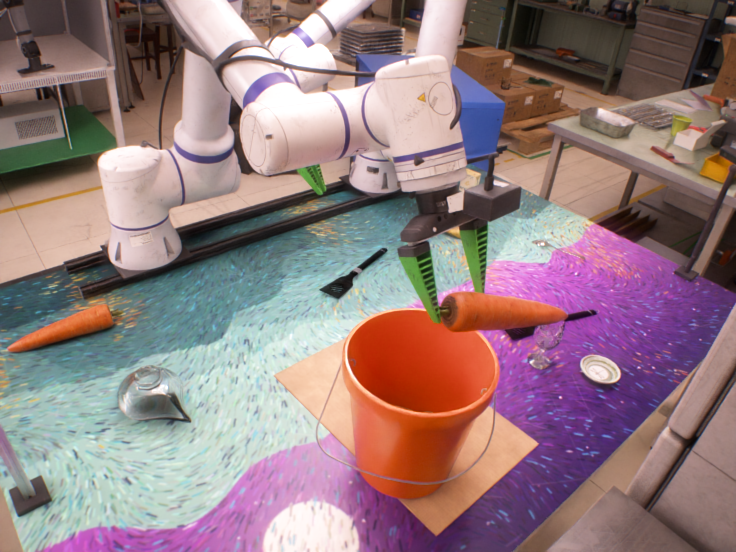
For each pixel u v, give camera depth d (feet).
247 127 2.444
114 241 4.760
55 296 4.598
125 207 4.512
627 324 4.882
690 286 5.485
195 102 4.242
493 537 3.121
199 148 4.521
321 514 3.168
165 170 4.587
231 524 3.068
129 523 3.010
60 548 2.845
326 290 4.921
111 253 4.813
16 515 2.968
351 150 2.631
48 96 14.440
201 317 4.529
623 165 7.668
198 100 4.222
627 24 18.797
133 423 3.588
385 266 5.356
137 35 16.608
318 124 2.435
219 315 4.568
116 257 4.806
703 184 6.839
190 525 3.039
